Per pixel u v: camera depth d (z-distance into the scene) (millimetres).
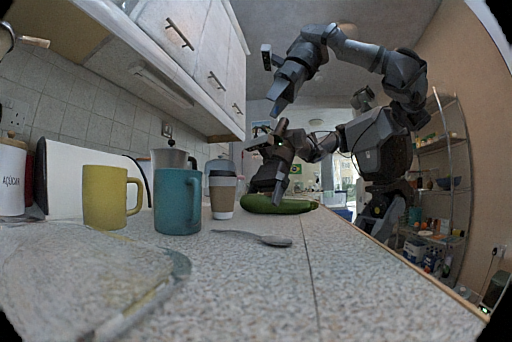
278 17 1073
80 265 80
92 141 420
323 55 390
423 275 63
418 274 69
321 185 6324
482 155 393
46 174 155
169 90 555
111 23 199
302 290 94
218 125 1041
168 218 216
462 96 522
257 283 108
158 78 478
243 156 2559
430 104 825
